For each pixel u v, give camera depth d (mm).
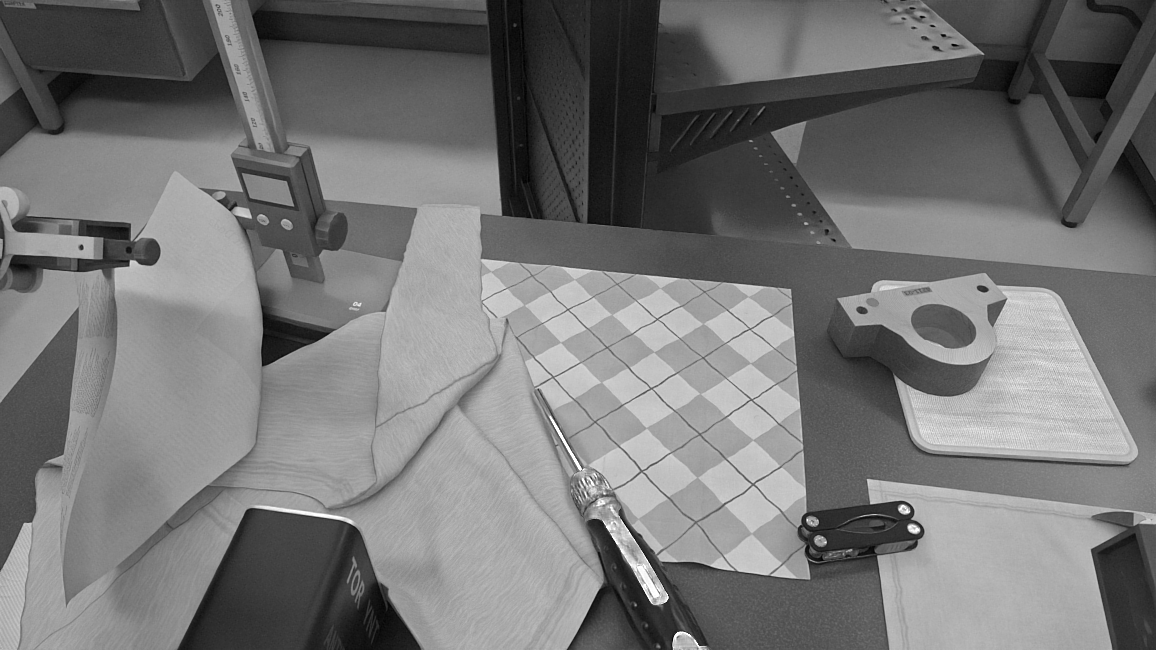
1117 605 327
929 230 2148
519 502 537
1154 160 2127
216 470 549
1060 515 550
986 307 635
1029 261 2060
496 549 525
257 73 535
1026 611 503
